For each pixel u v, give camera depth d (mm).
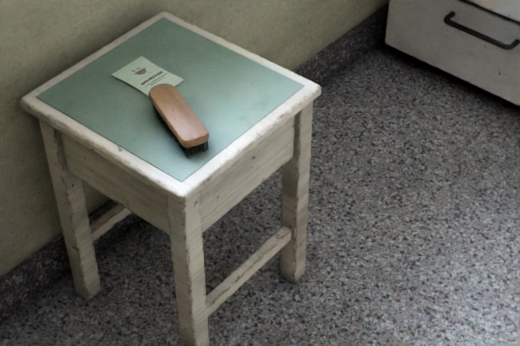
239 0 1779
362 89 2169
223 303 1698
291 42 1995
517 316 1680
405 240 1816
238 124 1354
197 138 1280
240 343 1633
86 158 1419
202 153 1306
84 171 1447
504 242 1814
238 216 1862
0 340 1634
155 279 1739
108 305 1693
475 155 2001
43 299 1703
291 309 1689
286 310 1687
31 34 1408
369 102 2133
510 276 1750
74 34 1478
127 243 1806
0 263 1594
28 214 1592
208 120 1360
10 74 1412
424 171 1963
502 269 1762
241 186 1420
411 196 1907
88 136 1334
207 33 1527
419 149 2014
